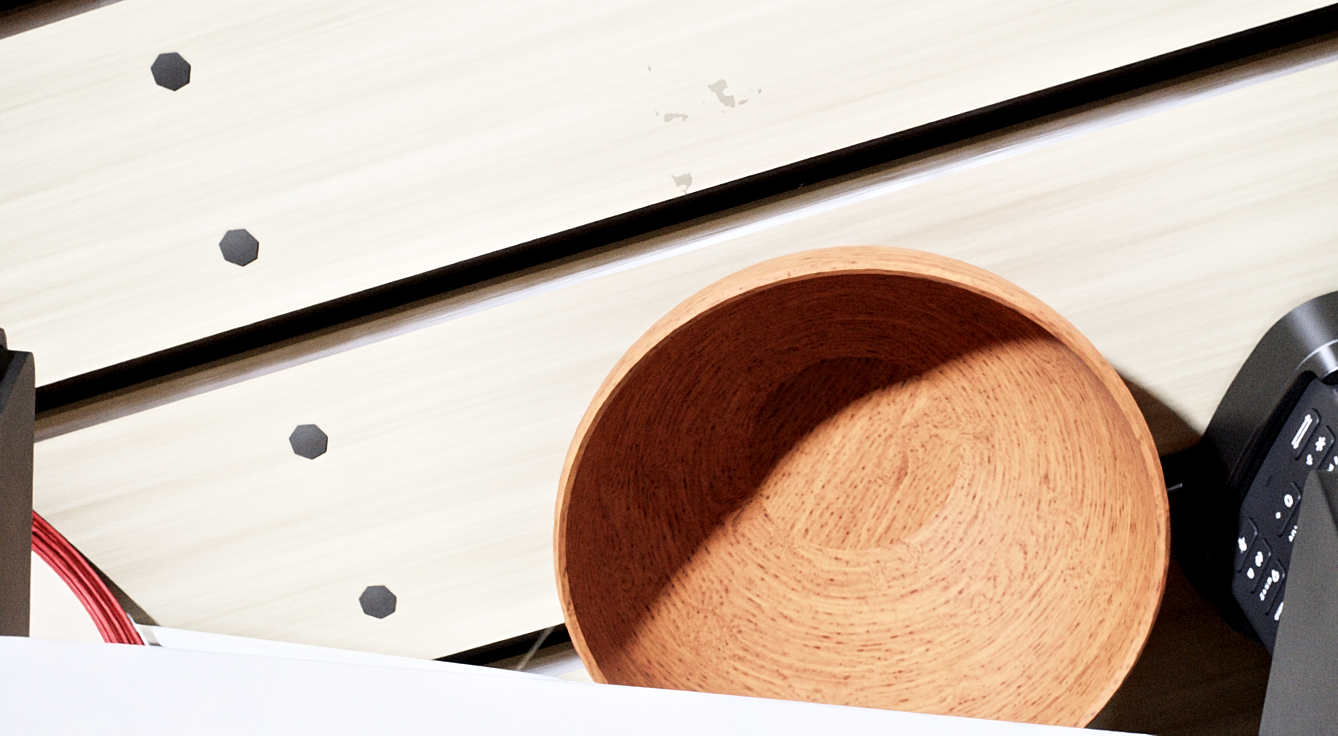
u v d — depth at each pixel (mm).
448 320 730
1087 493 712
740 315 702
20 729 151
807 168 718
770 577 736
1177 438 737
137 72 709
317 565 752
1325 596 216
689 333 697
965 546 733
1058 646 717
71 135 715
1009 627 727
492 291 730
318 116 712
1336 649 211
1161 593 690
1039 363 703
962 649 730
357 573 752
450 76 709
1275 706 228
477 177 717
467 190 718
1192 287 724
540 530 748
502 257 727
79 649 158
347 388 736
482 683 159
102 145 716
